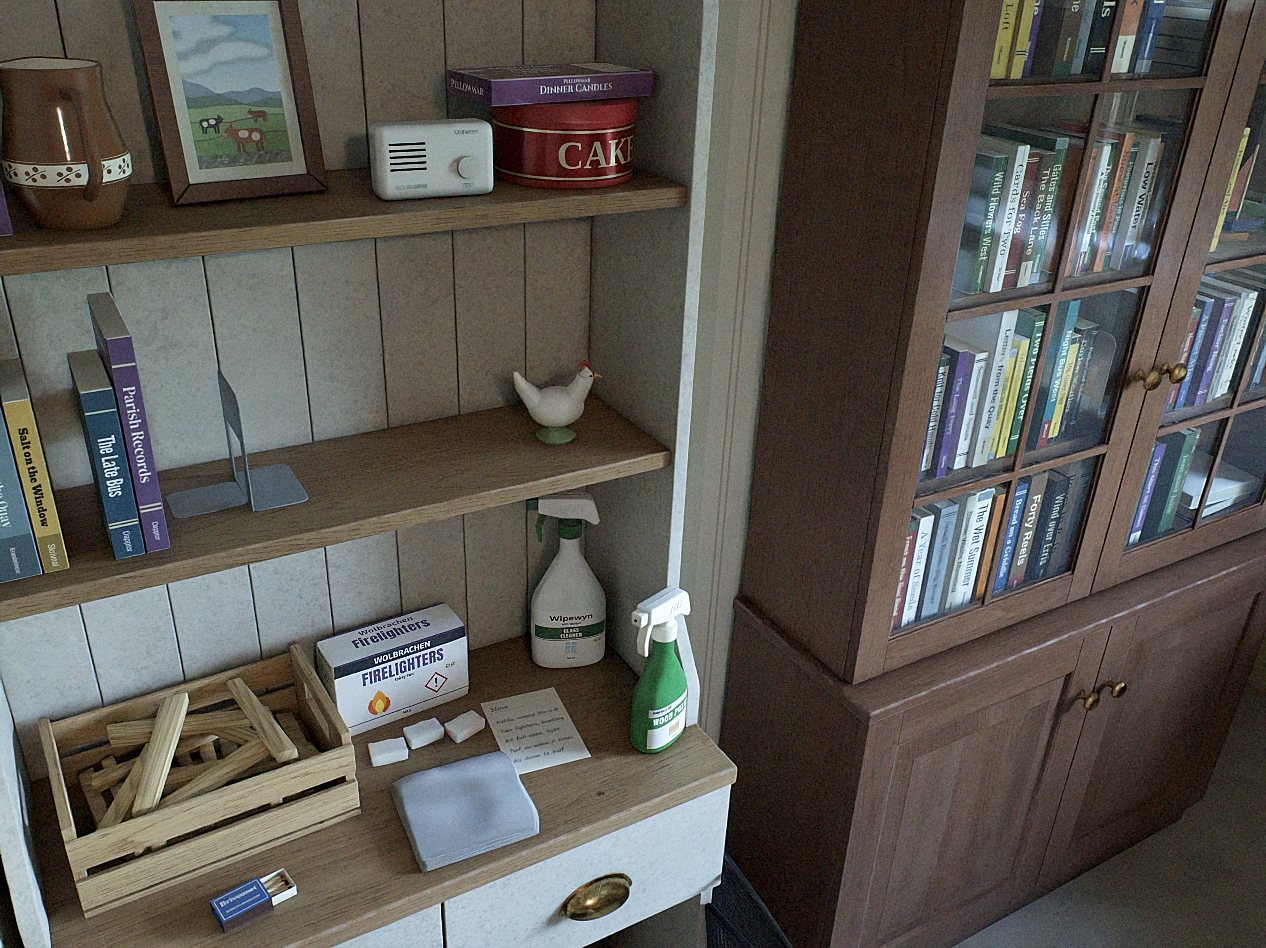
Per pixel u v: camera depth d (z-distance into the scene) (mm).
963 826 1872
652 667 1349
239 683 1317
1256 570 2041
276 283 1203
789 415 1616
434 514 1181
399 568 1446
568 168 1125
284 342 1236
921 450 1472
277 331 1226
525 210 1085
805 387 1568
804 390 1572
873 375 1437
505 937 1292
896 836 1770
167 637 1315
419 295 1296
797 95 1455
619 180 1162
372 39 1147
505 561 1531
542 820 1280
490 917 1263
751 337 1633
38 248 879
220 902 1138
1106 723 2004
